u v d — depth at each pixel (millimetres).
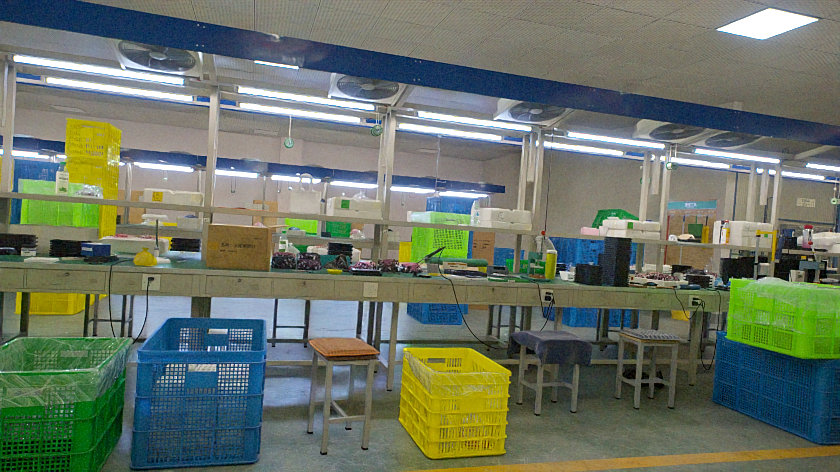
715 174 8045
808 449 3078
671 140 4427
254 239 3288
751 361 3601
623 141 4377
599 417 3350
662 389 4107
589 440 2955
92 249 3076
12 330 4543
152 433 2275
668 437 3094
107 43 7195
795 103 7753
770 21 5042
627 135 4376
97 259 3076
